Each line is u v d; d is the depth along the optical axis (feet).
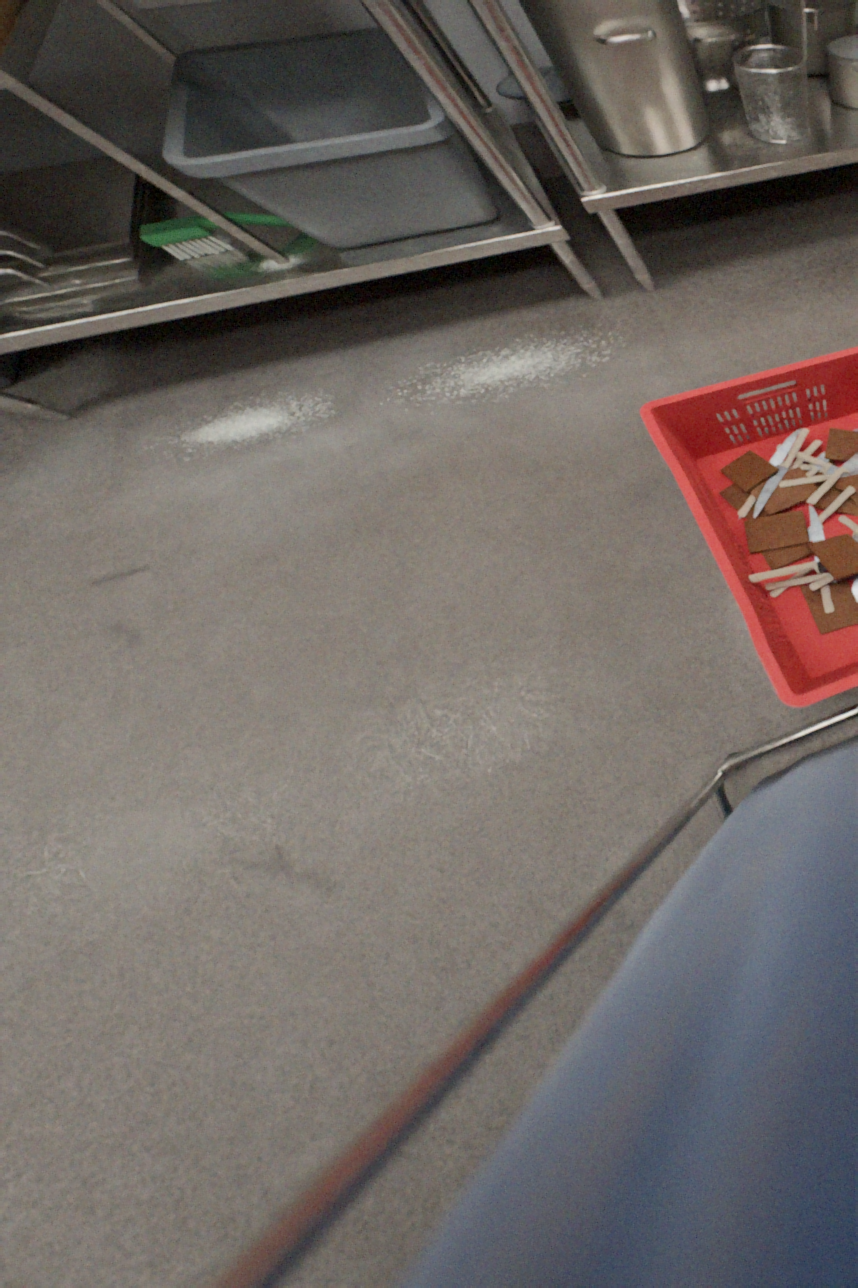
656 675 2.210
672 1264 0.313
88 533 2.500
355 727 2.091
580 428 2.863
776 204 3.964
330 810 1.947
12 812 1.928
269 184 2.228
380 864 1.867
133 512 2.560
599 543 2.516
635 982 0.683
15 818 1.919
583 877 1.857
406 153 2.299
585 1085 0.507
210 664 2.204
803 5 2.421
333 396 2.949
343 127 2.962
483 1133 1.544
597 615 2.337
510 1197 0.407
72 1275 1.402
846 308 3.388
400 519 2.564
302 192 2.303
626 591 2.396
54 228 2.551
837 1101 0.373
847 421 2.860
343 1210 0.446
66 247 2.479
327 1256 1.425
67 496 2.599
